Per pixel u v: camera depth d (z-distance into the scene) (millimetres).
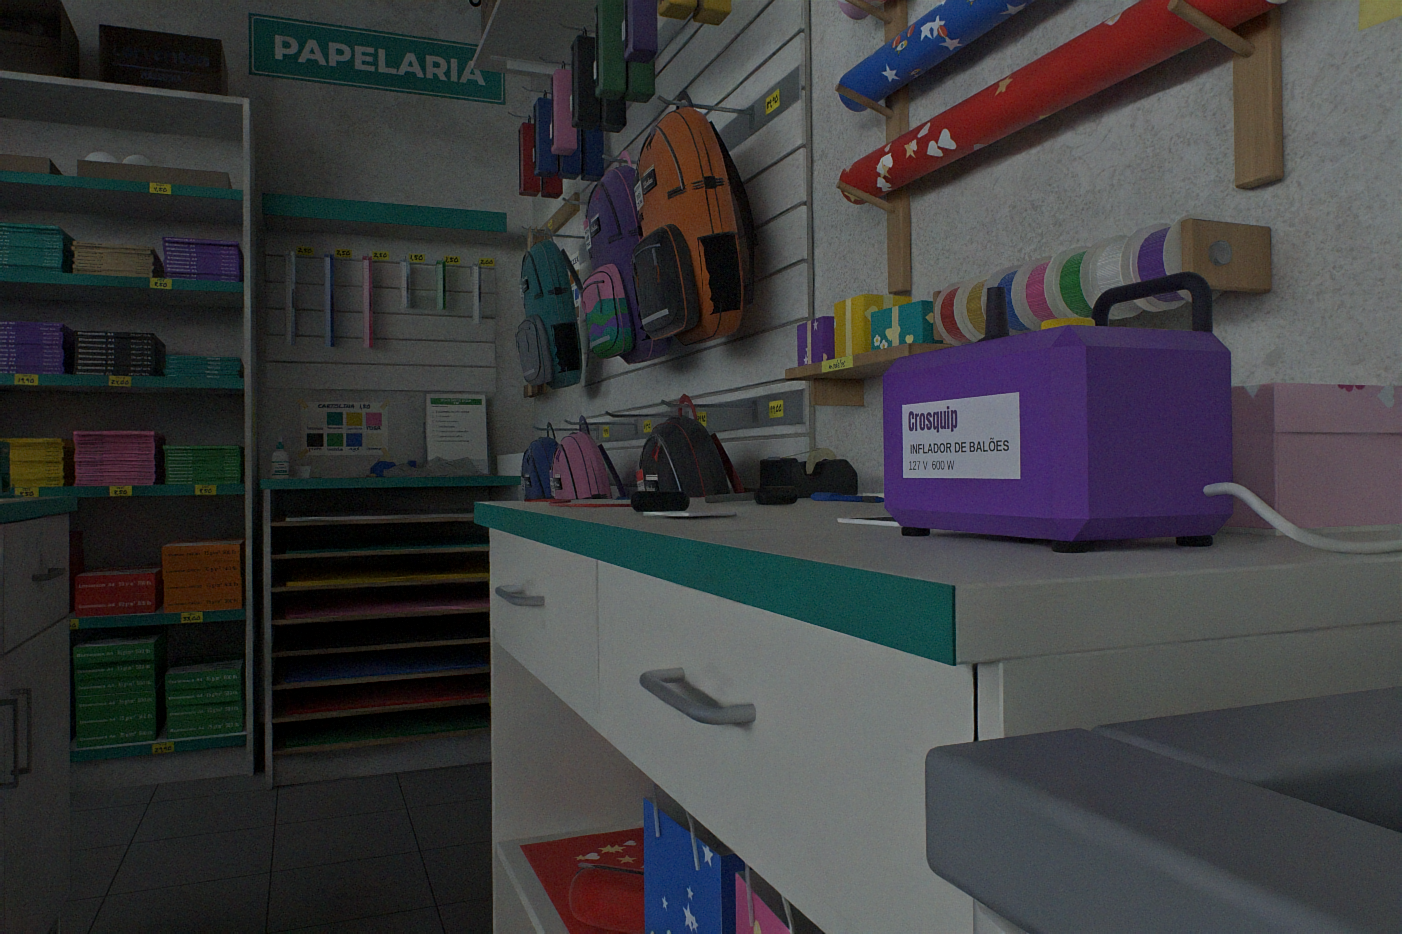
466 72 3814
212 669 3144
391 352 3685
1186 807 190
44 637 1887
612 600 869
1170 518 516
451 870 2386
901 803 449
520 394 3874
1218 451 527
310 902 2217
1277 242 919
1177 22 931
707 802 666
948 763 226
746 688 606
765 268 1885
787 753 555
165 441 3422
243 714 3243
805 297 1743
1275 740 235
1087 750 229
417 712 3452
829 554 516
